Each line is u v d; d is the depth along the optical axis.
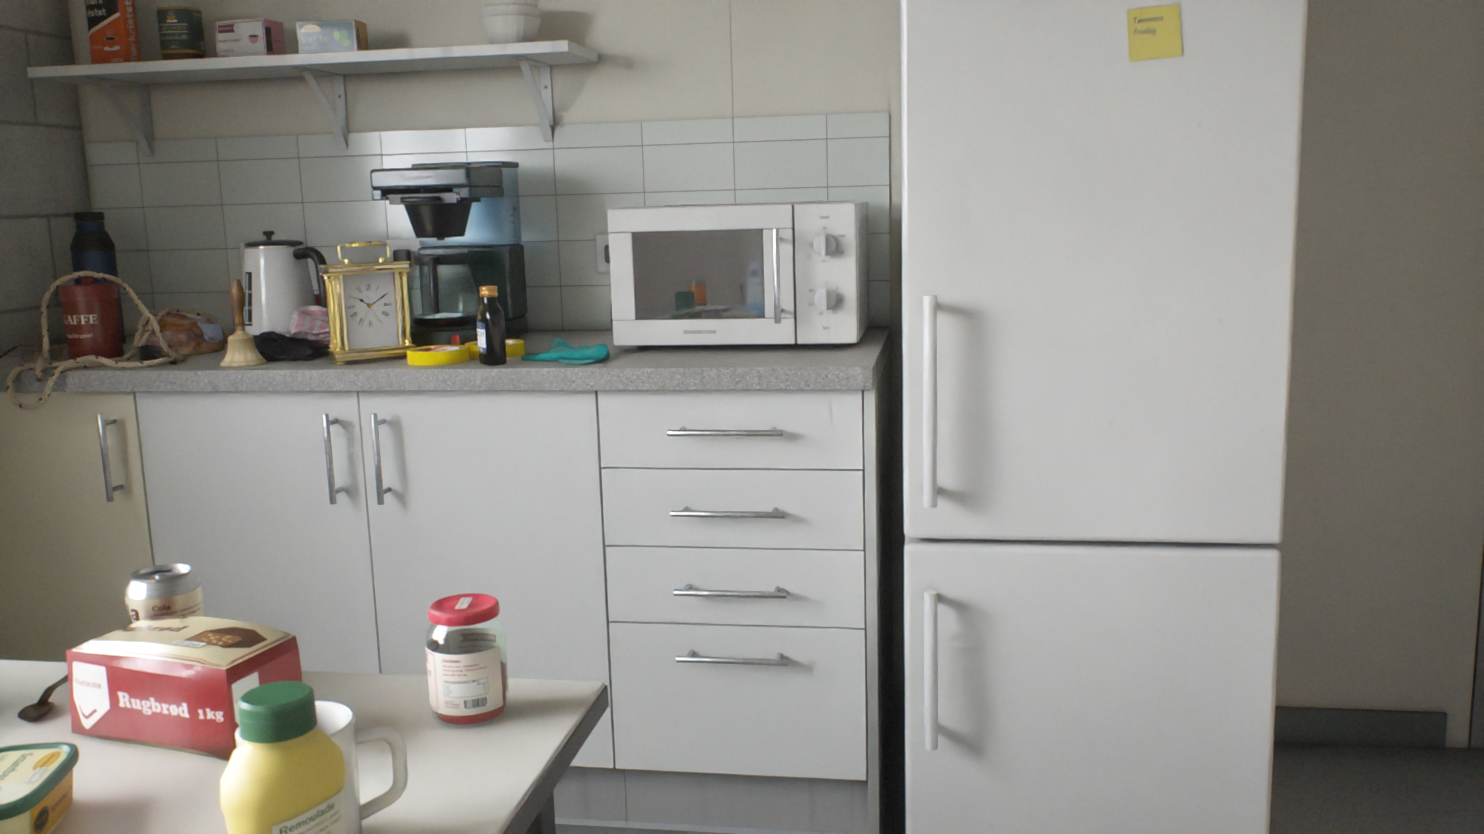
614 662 2.292
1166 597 2.027
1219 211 1.913
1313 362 2.565
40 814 0.913
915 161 1.972
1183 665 2.042
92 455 2.392
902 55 1.952
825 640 2.219
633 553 2.249
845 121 2.627
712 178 2.692
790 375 2.106
